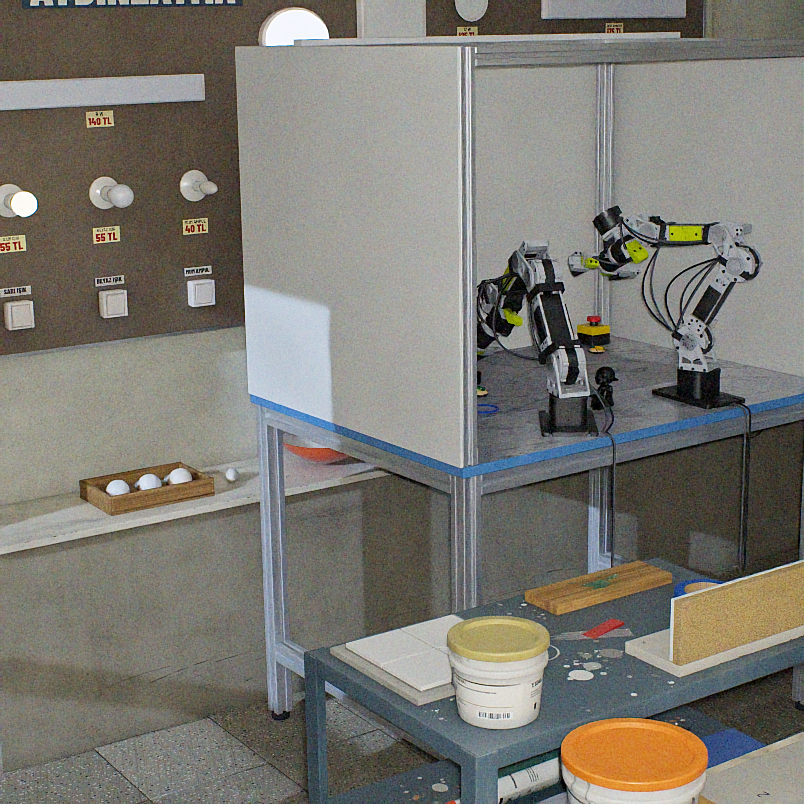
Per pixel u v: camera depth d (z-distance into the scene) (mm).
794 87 3956
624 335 4612
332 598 4371
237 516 4145
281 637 4140
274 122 3695
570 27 4813
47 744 3949
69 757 3979
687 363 3826
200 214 4215
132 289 4142
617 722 2066
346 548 4367
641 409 3765
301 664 4014
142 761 3952
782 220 4055
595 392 3627
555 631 2498
